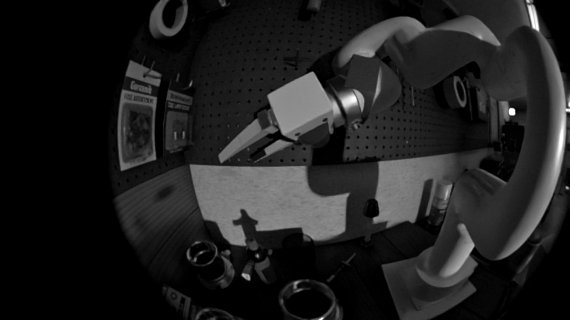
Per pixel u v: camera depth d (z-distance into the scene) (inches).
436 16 17.36
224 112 9.05
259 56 9.51
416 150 16.00
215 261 4.70
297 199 12.78
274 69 10.99
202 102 8.06
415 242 13.06
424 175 18.49
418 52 5.39
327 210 13.91
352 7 11.65
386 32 5.82
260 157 8.92
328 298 5.06
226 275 4.91
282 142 9.21
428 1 16.67
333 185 13.87
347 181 14.34
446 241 5.61
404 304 4.88
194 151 8.09
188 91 6.63
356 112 6.87
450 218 6.05
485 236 2.27
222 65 8.34
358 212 15.19
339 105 6.78
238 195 10.76
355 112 6.85
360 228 15.57
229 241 10.24
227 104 9.08
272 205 11.99
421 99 15.72
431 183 19.43
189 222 6.27
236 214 10.68
